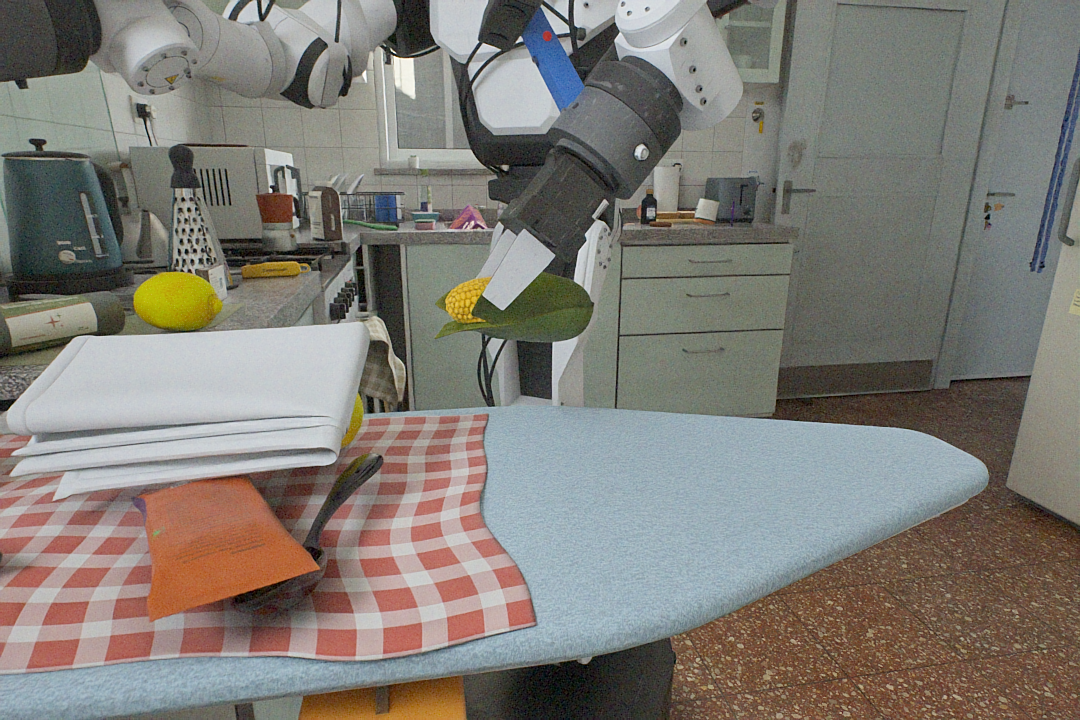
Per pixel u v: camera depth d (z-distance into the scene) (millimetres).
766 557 403
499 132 881
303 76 750
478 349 2423
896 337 3261
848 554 436
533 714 1138
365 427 606
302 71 747
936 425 2933
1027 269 3439
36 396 454
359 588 370
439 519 444
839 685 1429
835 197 2989
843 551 428
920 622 1632
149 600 308
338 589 369
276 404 438
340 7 784
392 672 323
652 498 477
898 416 3043
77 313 719
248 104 2564
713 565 395
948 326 3341
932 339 3307
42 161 1004
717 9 764
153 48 517
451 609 352
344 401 450
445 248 2295
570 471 520
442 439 580
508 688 1196
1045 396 2083
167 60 535
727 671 1468
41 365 652
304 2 2216
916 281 3193
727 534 429
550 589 371
